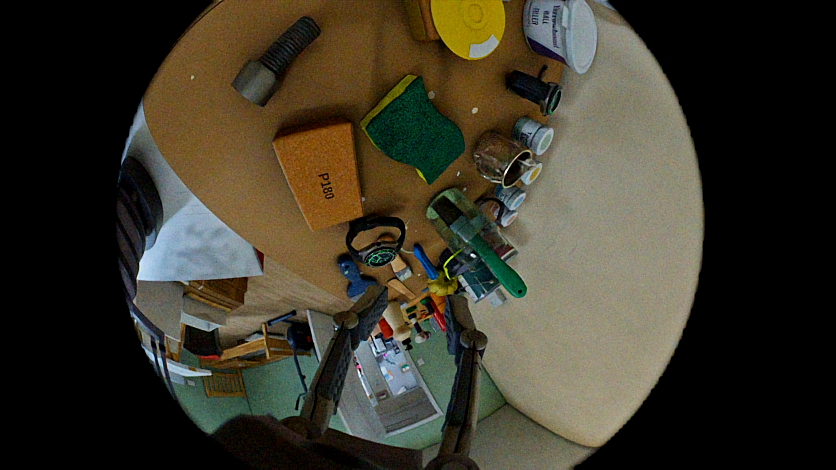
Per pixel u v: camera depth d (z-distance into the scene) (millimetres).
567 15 56
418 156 171
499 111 205
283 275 1283
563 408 458
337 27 77
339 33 82
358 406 1458
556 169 326
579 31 68
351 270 277
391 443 1322
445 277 505
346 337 57
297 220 181
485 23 86
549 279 470
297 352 1916
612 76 114
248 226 150
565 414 433
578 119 224
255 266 358
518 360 873
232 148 97
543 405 669
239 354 1325
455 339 66
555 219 383
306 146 112
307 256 229
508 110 211
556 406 523
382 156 181
